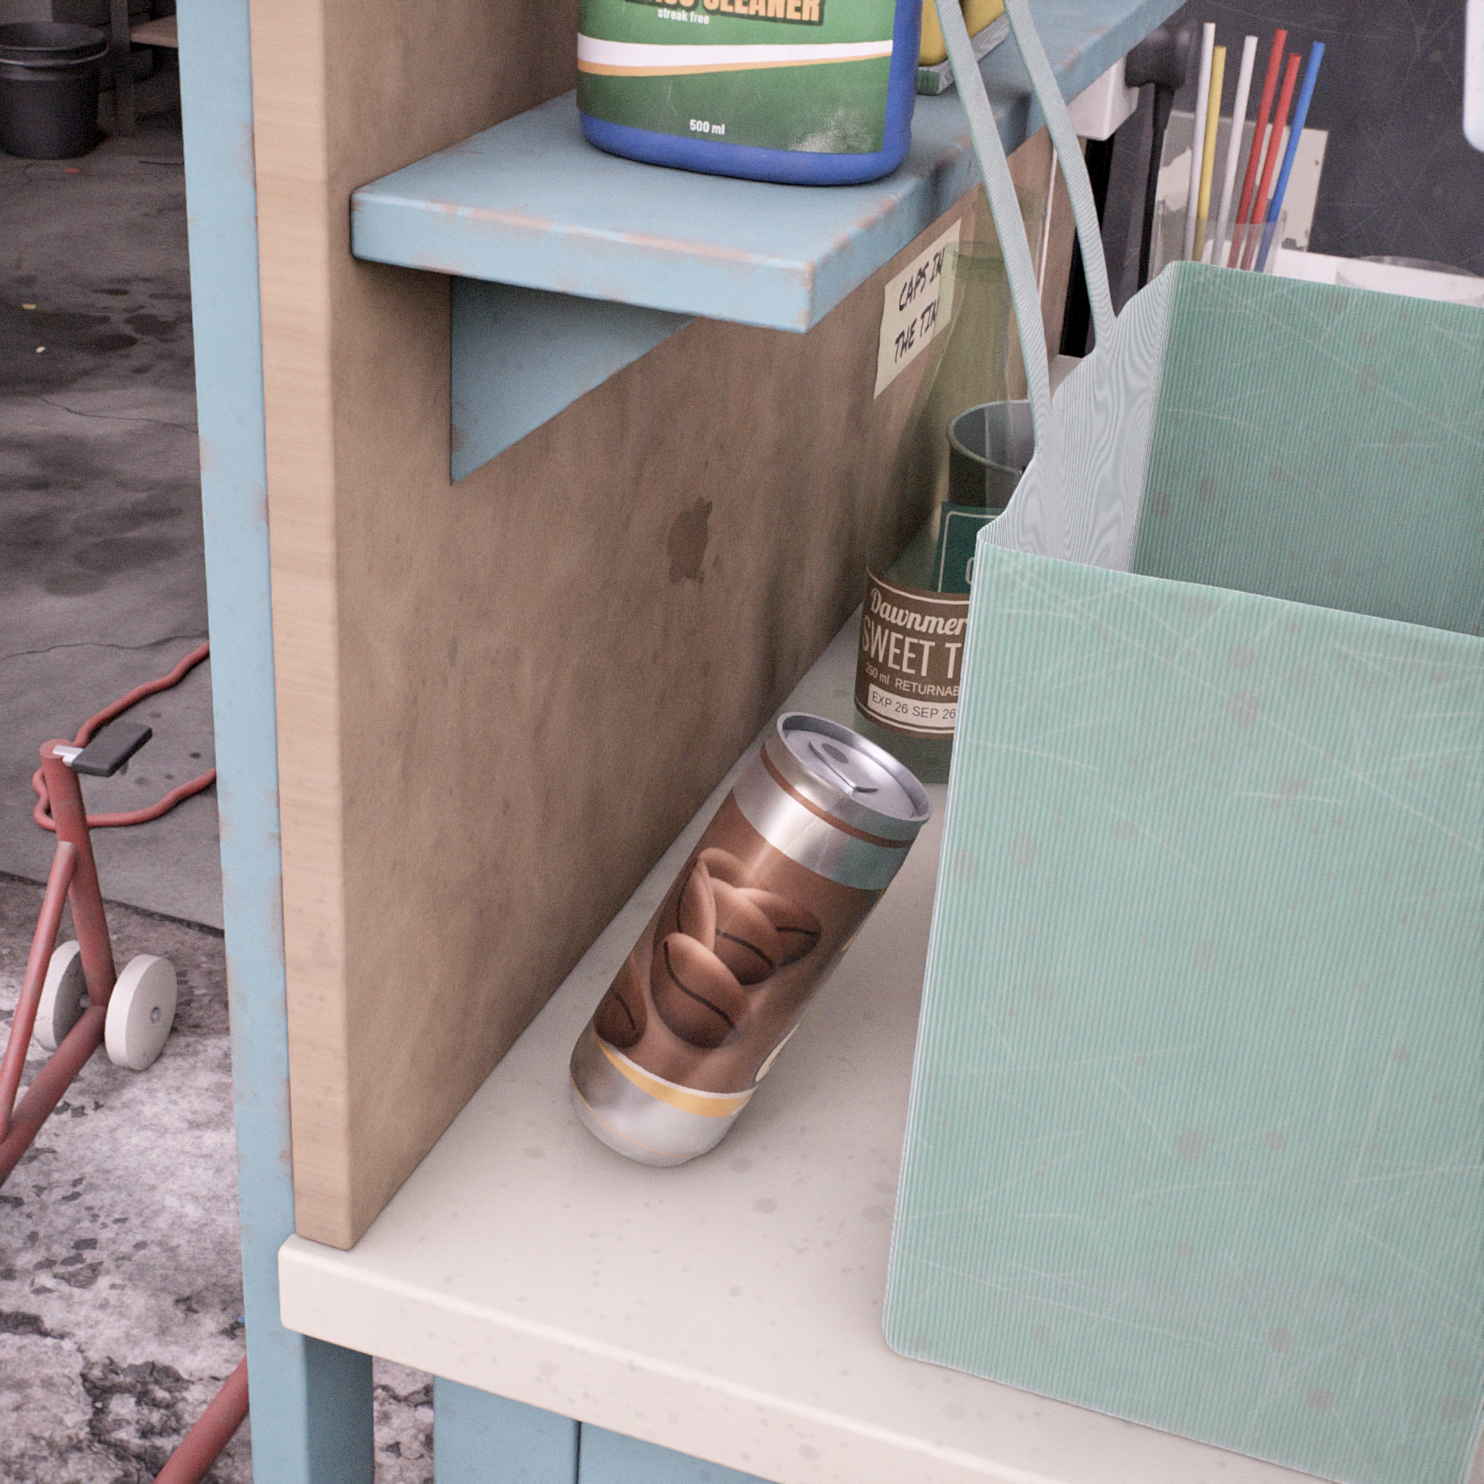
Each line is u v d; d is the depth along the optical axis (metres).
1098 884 0.538
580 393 0.576
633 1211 0.673
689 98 0.535
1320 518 0.746
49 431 3.373
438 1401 0.705
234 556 0.561
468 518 0.617
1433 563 0.740
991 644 0.521
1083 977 0.551
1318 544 0.750
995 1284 0.601
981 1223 0.594
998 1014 0.563
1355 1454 0.586
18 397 3.489
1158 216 1.597
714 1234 0.666
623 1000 0.667
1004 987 0.559
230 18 0.499
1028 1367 0.611
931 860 0.861
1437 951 0.518
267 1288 0.669
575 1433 0.692
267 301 0.523
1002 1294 0.602
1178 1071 0.555
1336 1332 0.572
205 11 0.501
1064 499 0.629
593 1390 0.629
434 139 0.551
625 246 0.498
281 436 0.537
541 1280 0.644
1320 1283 0.566
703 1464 0.680
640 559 0.755
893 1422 0.604
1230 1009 0.543
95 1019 2.000
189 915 2.257
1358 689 0.500
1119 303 1.632
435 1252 0.652
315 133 0.501
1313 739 0.509
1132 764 0.524
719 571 0.840
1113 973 0.548
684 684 0.829
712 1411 0.617
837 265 0.503
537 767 0.706
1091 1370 0.604
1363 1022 0.532
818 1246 0.664
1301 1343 0.577
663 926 0.660
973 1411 0.609
